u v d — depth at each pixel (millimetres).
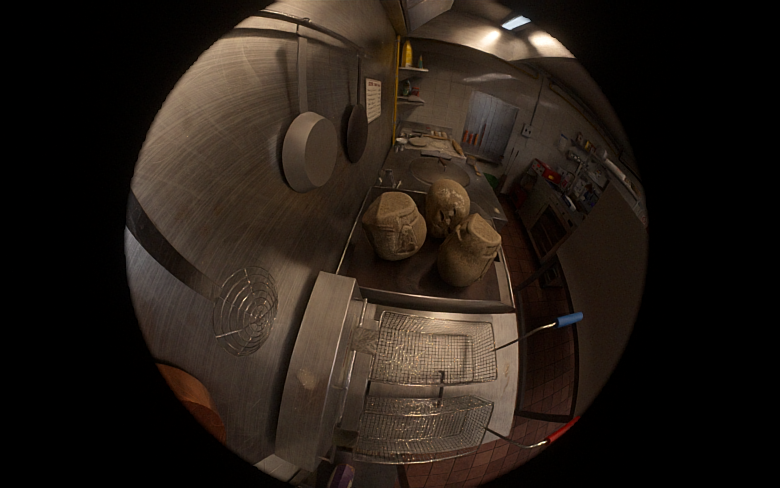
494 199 975
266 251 217
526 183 1904
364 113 467
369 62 397
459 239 463
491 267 640
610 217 295
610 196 278
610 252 294
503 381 333
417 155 1327
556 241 1444
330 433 202
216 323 110
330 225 465
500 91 1236
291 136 194
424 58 1167
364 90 457
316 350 275
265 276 217
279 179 220
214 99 57
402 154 1323
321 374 242
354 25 182
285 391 200
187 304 72
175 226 62
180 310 61
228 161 115
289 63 122
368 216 515
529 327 1165
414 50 1091
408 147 1453
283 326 263
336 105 319
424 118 1891
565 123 1051
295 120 193
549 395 567
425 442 222
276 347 231
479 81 1236
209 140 78
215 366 85
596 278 381
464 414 278
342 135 410
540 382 726
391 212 471
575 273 571
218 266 124
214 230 116
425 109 1779
